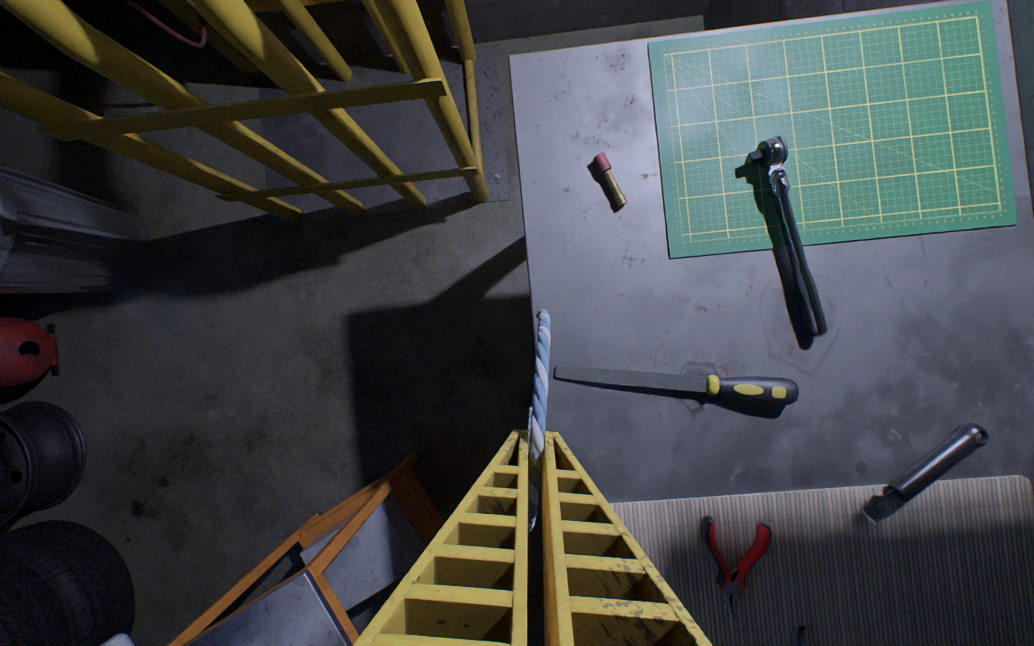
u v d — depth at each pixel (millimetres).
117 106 1558
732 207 550
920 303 538
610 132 563
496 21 1392
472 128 1443
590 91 566
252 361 1512
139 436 1528
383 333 1489
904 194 539
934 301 537
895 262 541
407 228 1492
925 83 541
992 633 521
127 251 1455
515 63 572
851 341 542
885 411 538
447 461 1468
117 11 1566
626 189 561
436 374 1476
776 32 552
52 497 1492
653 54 560
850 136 544
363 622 1472
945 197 537
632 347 556
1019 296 532
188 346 1525
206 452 1514
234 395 1513
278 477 1498
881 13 548
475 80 1485
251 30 580
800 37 550
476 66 1486
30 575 1286
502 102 1484
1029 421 529
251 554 1498
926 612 526
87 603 1351
